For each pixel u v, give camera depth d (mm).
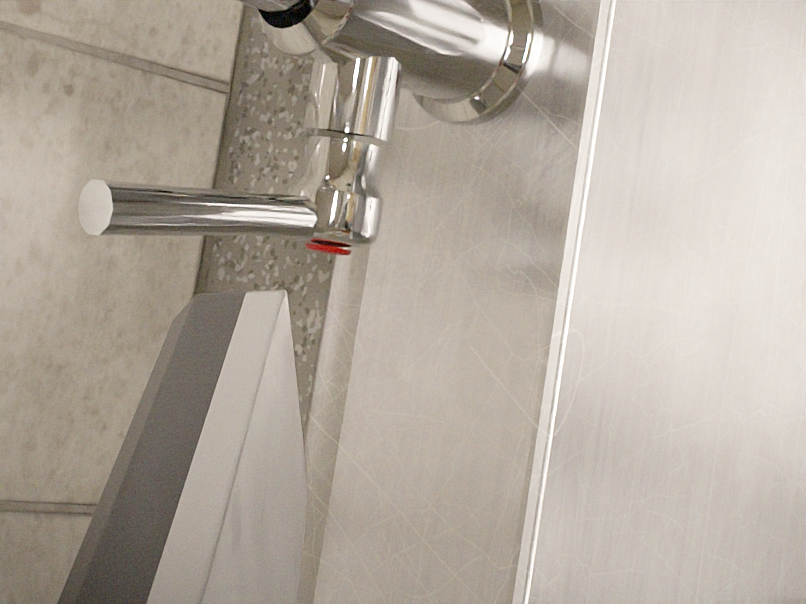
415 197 555
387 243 560
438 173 551
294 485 136
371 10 488
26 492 569
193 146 617
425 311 543
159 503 105
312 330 578
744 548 569
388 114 504
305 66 607
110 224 441
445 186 548
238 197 475
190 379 122
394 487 537
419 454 533
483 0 524
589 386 515
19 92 563
